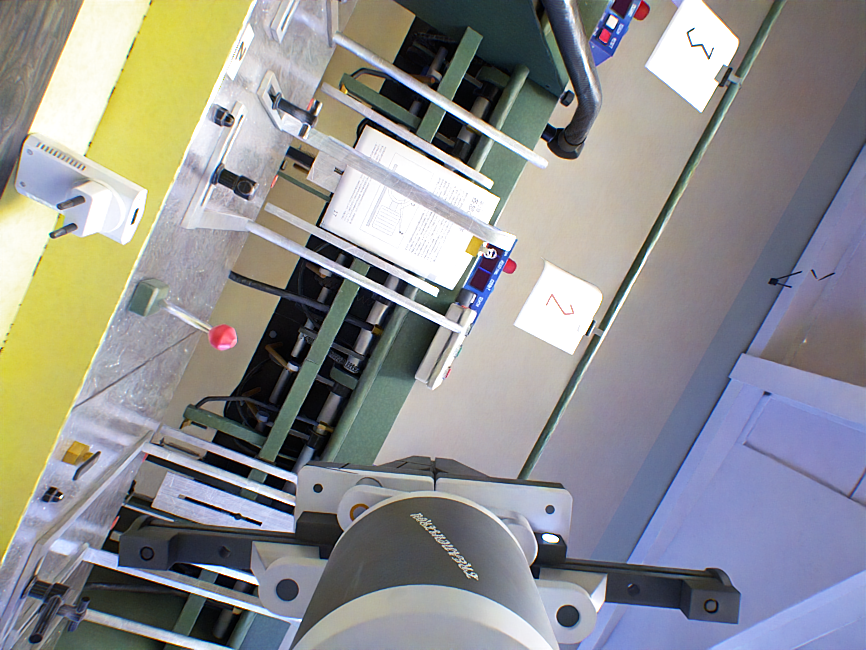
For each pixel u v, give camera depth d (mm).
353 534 118
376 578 89
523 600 93
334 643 77
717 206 2152
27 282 365
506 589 92
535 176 1984
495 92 922
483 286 1072
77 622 583
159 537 140
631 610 2375
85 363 385
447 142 926
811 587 1782
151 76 359
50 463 402
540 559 145
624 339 2186
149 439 734
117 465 628
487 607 82
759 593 1922
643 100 2007
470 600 82
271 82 478
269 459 899
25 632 585
